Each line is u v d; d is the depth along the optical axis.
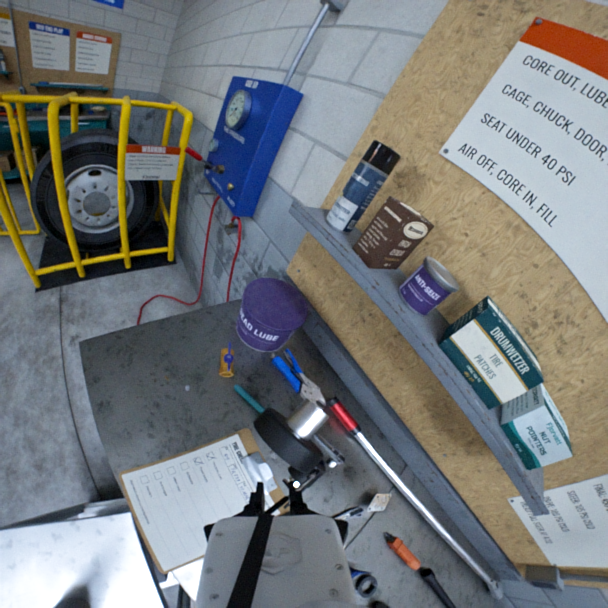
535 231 0.266
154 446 0.354
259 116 0.588
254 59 0.635
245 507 0.155
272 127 0.593
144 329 0.509
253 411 0.514
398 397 0.565
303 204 0.675
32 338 0.810
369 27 0.321
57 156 0.603
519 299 0.314
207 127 1.046
